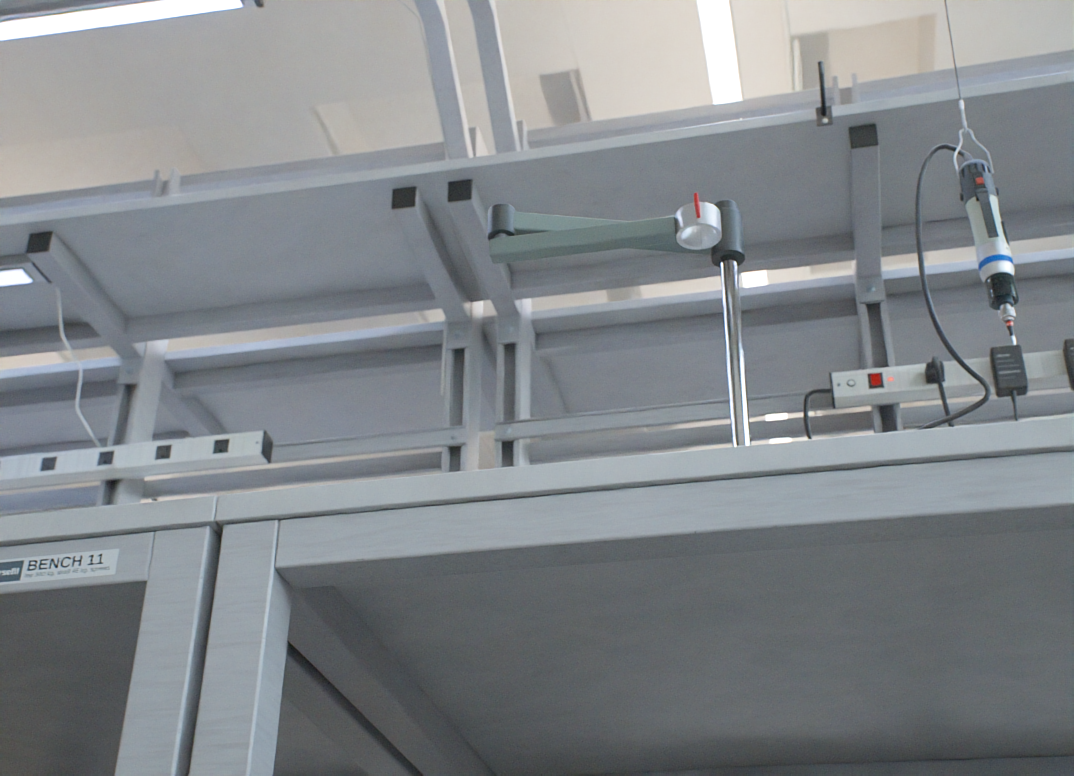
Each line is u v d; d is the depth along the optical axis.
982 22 4.804
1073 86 2.005
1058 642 1.521
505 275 2.338
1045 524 1.169
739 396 1.567
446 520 1.246
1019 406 2.233
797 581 1.396
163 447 2.390
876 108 2.045
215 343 6.996
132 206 2.253
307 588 1.337
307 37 4.873
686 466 1.215
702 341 2.496
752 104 2.577
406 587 1.417
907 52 5.517
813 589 1.412
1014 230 2.222
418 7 2.463
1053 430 1.163
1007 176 2.168
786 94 2.572
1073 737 1.789
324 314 2.431
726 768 1.927
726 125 2.087
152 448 2.394
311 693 1.541
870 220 2.196
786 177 2.169
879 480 1.180
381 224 2.275
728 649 1.556
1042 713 1.715
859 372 2.186
